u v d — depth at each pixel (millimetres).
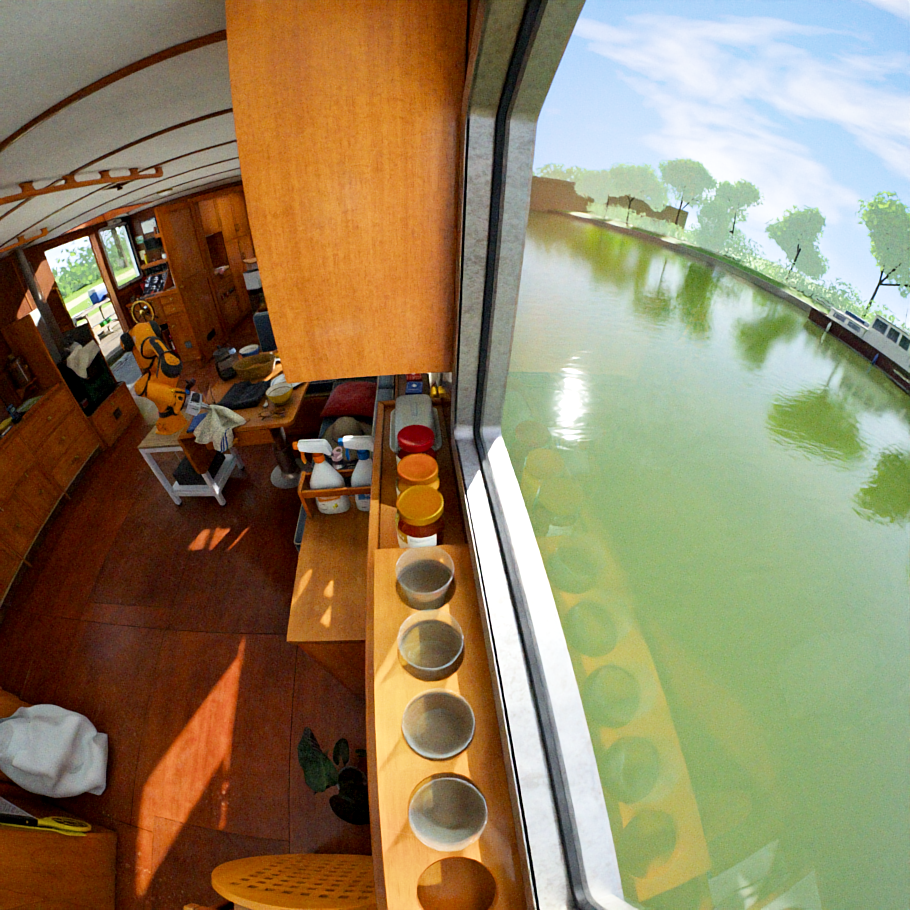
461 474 550
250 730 1205
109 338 4942
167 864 719
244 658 1428
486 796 291
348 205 360
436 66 235
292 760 1144
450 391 658
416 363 553
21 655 1150
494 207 347
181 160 1103
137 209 2329
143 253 2926
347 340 507
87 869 499
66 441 1990
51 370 1783
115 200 1425
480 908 231
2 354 1439
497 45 171
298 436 2563
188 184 1944
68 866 434
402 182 346
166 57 242
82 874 465
